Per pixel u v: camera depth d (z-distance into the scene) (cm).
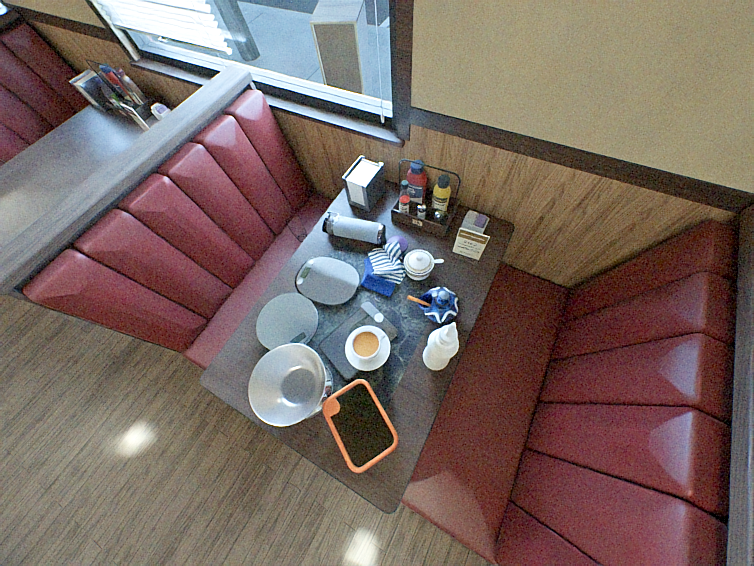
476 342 121.4
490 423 107.3
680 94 62.2
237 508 139.8
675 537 49.8
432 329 95.1
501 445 104.2
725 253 71.5
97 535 139.1
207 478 146.3
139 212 95.7
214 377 93.4
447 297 83.5
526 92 75.9
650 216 87.3
